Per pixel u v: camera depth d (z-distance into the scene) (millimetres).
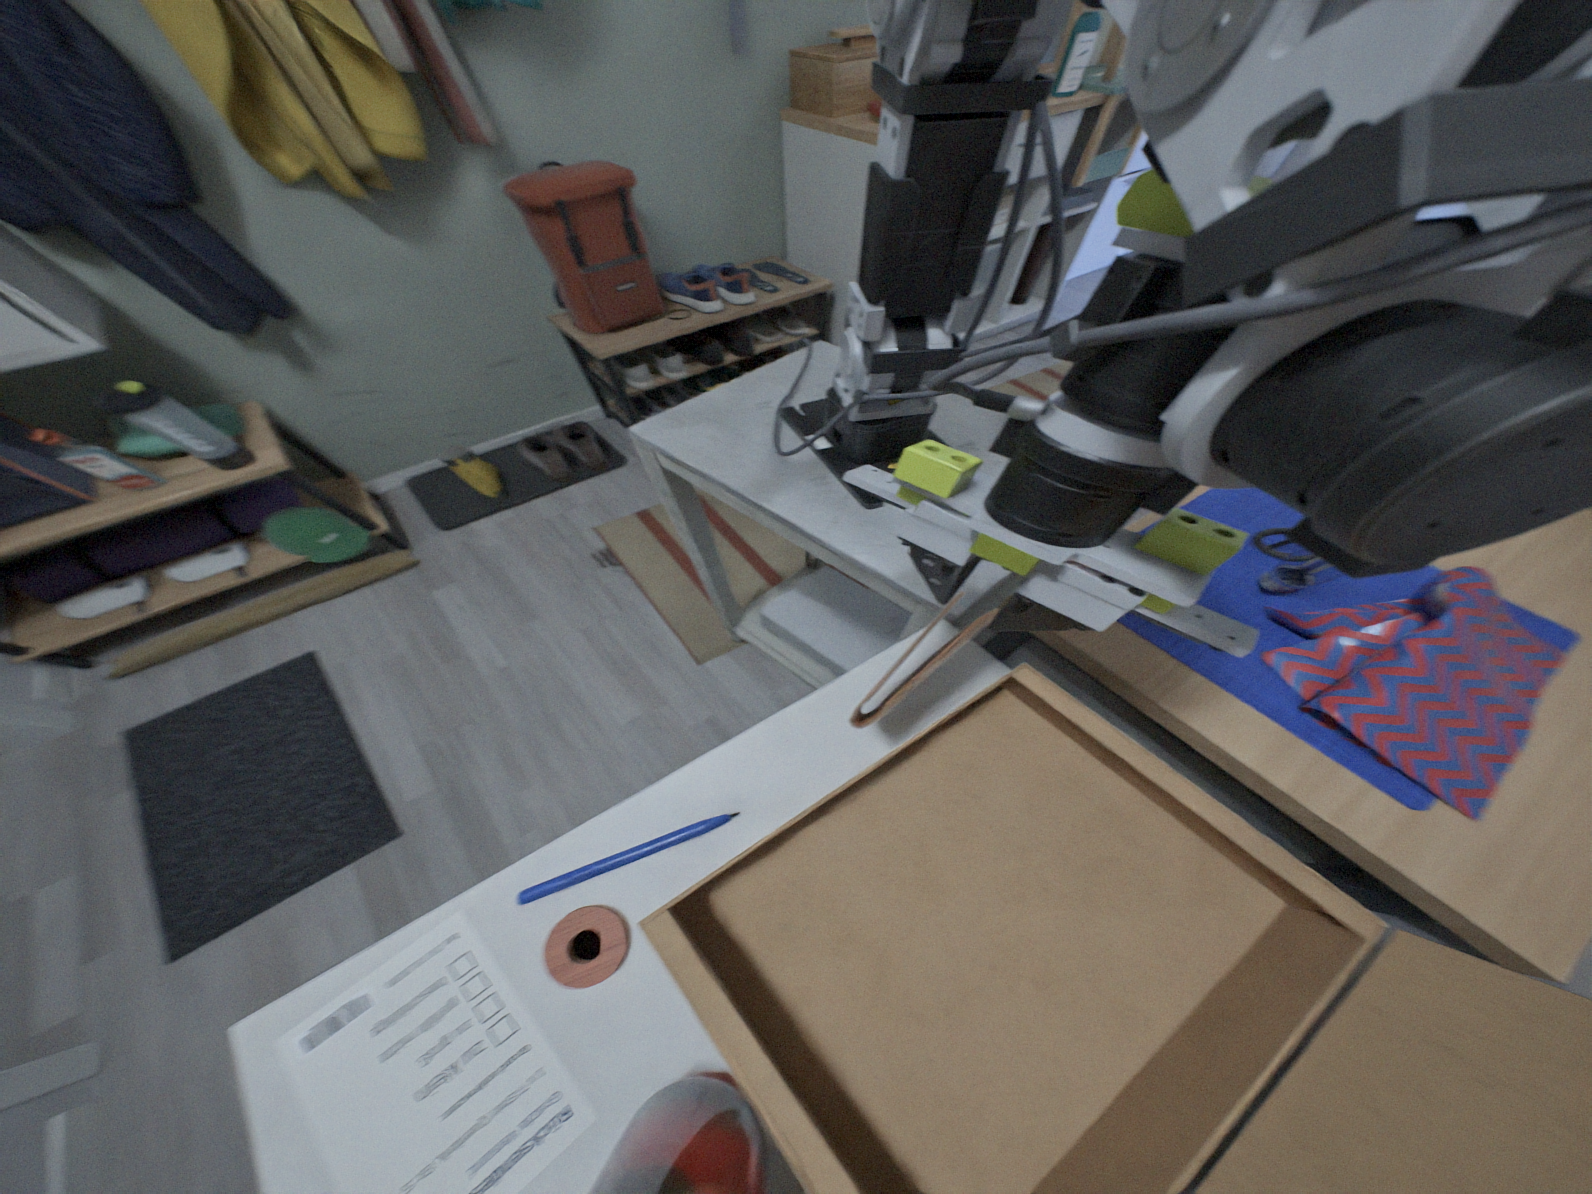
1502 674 363
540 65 1106
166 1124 824
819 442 558
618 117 1246
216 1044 880
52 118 814
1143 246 153
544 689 1265
